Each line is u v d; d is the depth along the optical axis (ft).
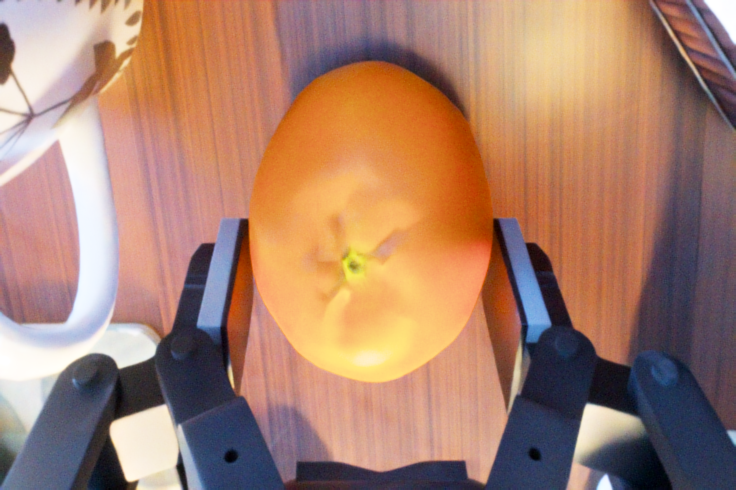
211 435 0.367
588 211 0.610
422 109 0.493
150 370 0.449
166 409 0.430
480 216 0.504
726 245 0.595
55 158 0.695
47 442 0.384
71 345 0.464
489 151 0.612
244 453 0.359
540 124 0.597
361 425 0.712
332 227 0.484
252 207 0.532
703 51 0.486
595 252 0.618
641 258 0.612
